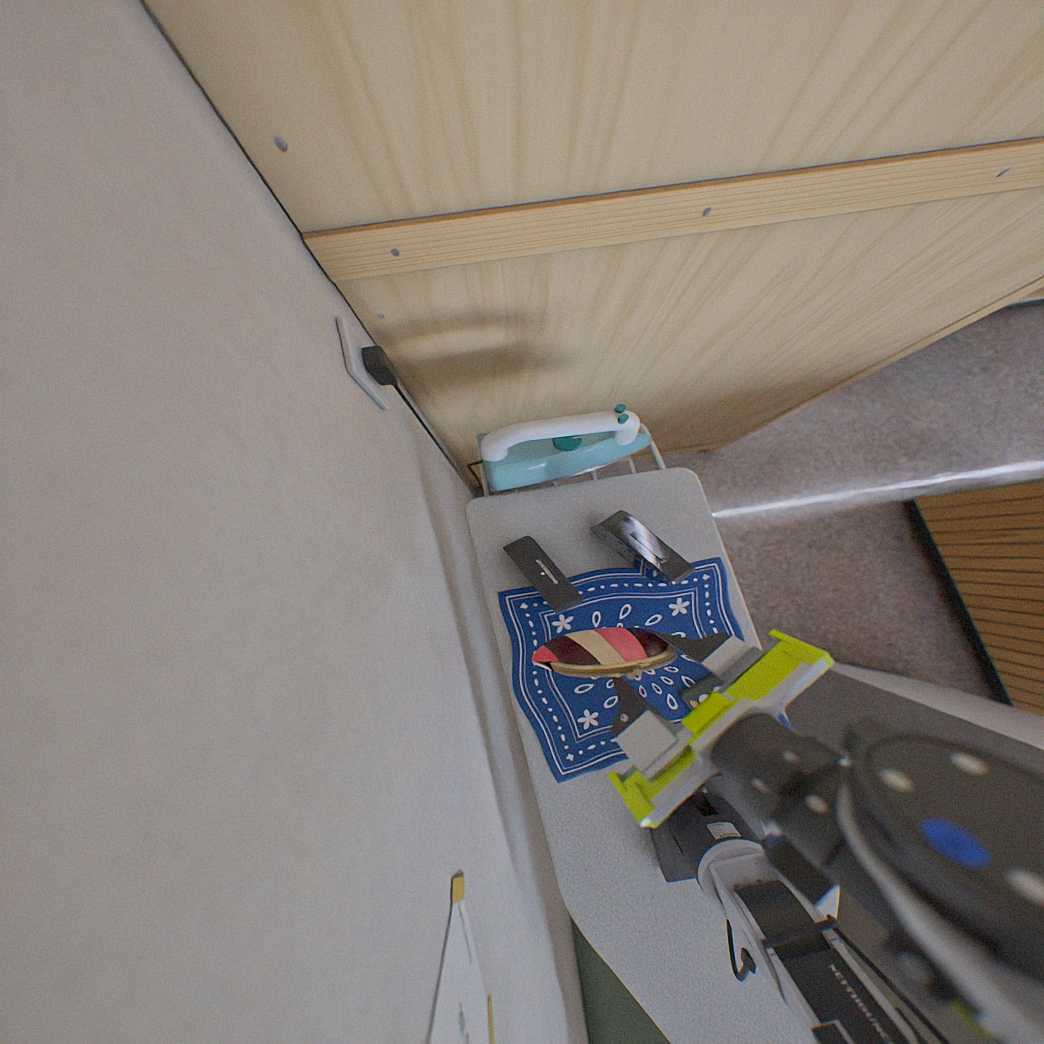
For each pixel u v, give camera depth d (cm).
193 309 14.1
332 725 15.7
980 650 124.5
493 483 43.6
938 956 9.2
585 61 20.1
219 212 17.7
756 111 23.9
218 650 11.2
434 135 22.5
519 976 32.3
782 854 18.7
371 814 16.8
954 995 9.8
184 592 10.6
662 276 38.2
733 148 26.1
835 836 13.3
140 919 7.6
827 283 43.9
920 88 24.1
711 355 58.2
